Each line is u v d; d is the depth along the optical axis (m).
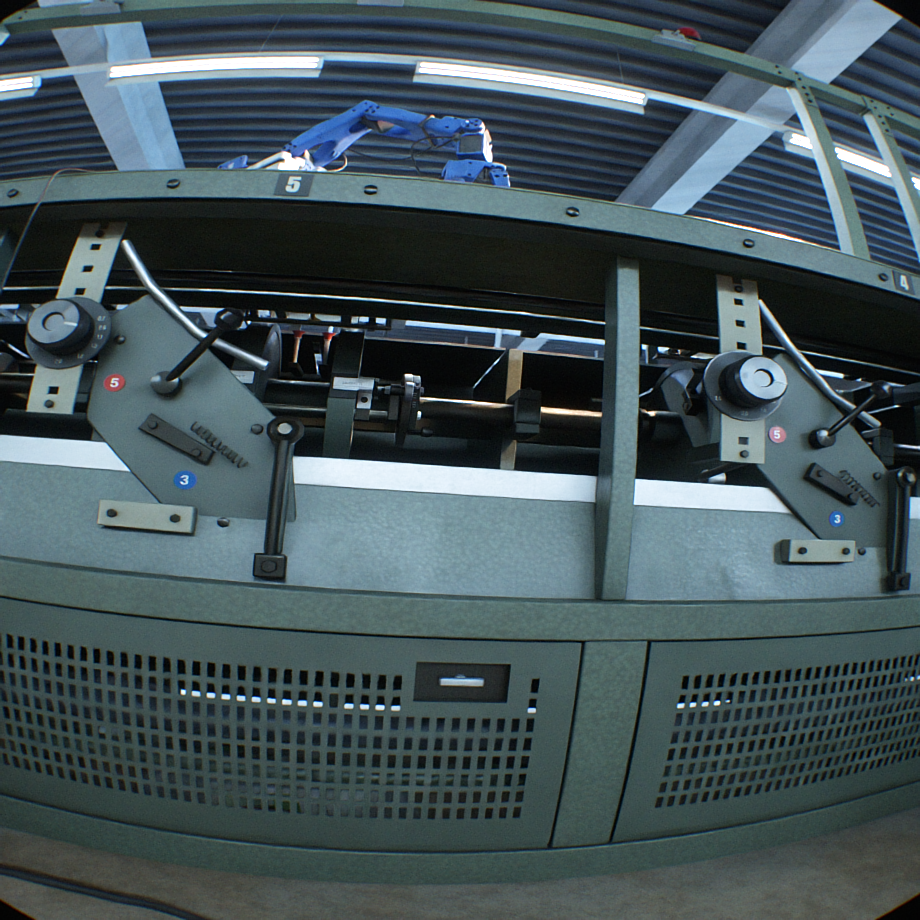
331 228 0.750
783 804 0.622
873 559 0.730
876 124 1.328
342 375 0.950
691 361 1.167
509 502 0.693
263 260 0.854
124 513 0.612
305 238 0.781
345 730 0.578
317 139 0.781
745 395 0.669
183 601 0.571
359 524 0.662
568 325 1.077
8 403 1.057
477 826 0.579
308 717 0.576
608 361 0.707
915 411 1.339
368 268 0.877
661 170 6.059
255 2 1.124
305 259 0.849
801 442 0.739
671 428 1.123
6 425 1.431
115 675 0.556
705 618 0.633
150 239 0.773
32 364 1.207
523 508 0.693
